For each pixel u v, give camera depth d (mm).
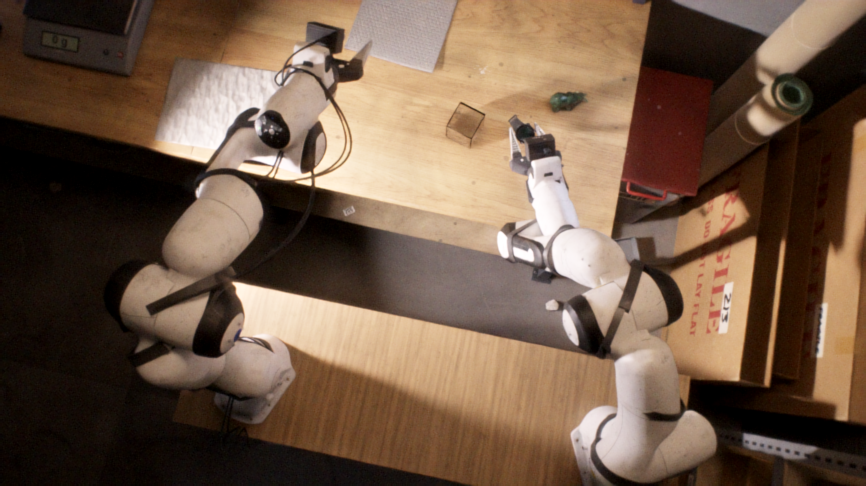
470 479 1574
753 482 1719
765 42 1803
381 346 1641
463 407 1610
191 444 2418
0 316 2518
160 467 2401
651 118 2084
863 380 1670
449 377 1625
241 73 1761
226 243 988
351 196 2416
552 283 2547
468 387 1620
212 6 1803
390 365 1631
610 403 1612
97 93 1748
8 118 1755
